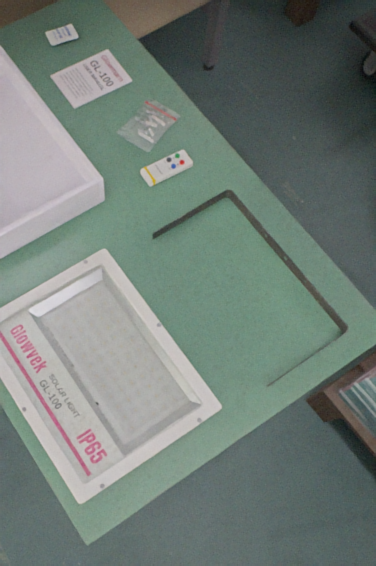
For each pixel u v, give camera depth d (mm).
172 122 832
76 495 606
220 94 1609
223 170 805
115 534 1205
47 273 746
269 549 1199
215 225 774
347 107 1599
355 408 1137
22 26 891
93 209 780
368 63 1581
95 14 902
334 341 720
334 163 1534
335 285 746
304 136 1563
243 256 759
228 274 749
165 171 787
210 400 643
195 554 1194
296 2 1642
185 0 1408
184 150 801
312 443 1276
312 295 739
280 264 756
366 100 1609
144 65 868
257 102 1601
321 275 751
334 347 717
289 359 711
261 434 1282
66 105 840
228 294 740
